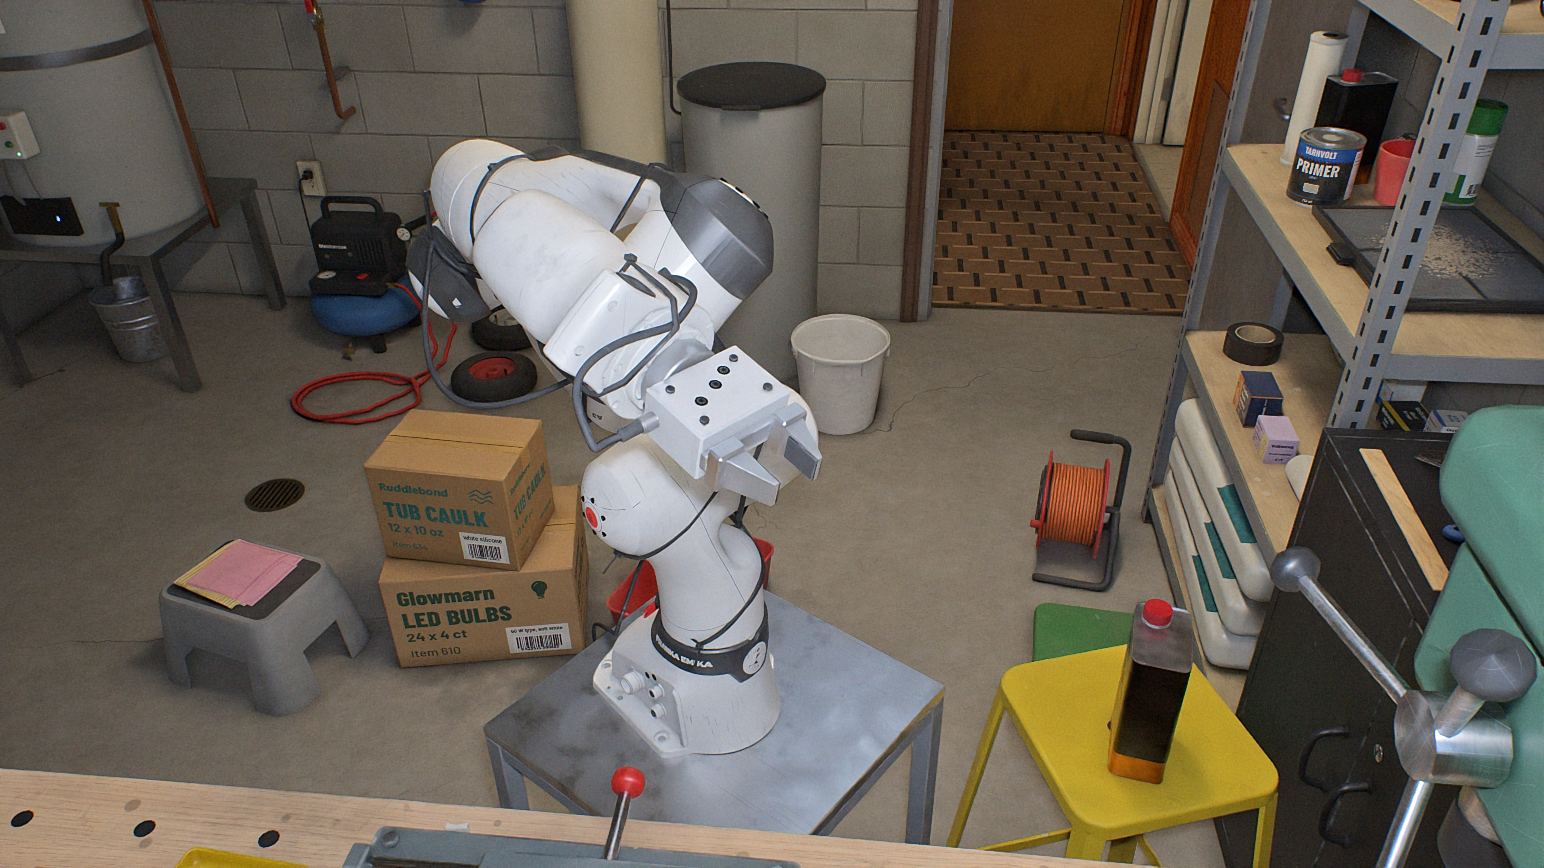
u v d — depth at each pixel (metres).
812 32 3.303
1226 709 1.468
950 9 3.259
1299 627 1.695
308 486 3.039
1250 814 1.872
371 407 3.347
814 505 2.927
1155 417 3.253
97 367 3.607
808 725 1.246
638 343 0.685
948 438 3.180
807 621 1.386
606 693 1.280
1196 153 4.111
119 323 3.535
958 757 2.226
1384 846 0.500
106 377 3.552
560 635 2.449
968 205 4.626
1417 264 1.515
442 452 2.289
